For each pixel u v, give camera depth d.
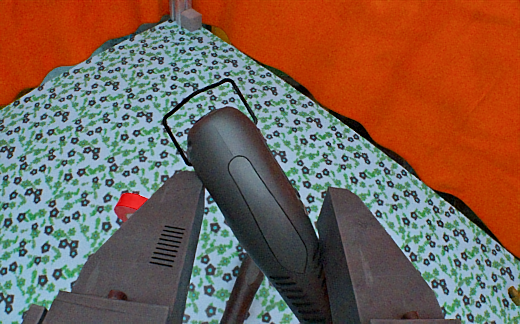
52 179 0.441
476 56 0.381
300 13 0.546
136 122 0.527
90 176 0.455
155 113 0.545
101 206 0.432
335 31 0.510
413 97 0.481
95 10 0.569
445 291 0.436
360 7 0.449
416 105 0.489
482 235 0.504
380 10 0.437
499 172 0.457
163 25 0.700
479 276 0.457
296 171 0.520
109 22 0.614
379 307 0.098
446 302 0.426
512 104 0.370
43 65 0.543
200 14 0.683
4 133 0.470
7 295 0.337
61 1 0.481
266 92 0.617
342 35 0.500
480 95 0.400
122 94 0.559
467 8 0.348
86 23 0.561
